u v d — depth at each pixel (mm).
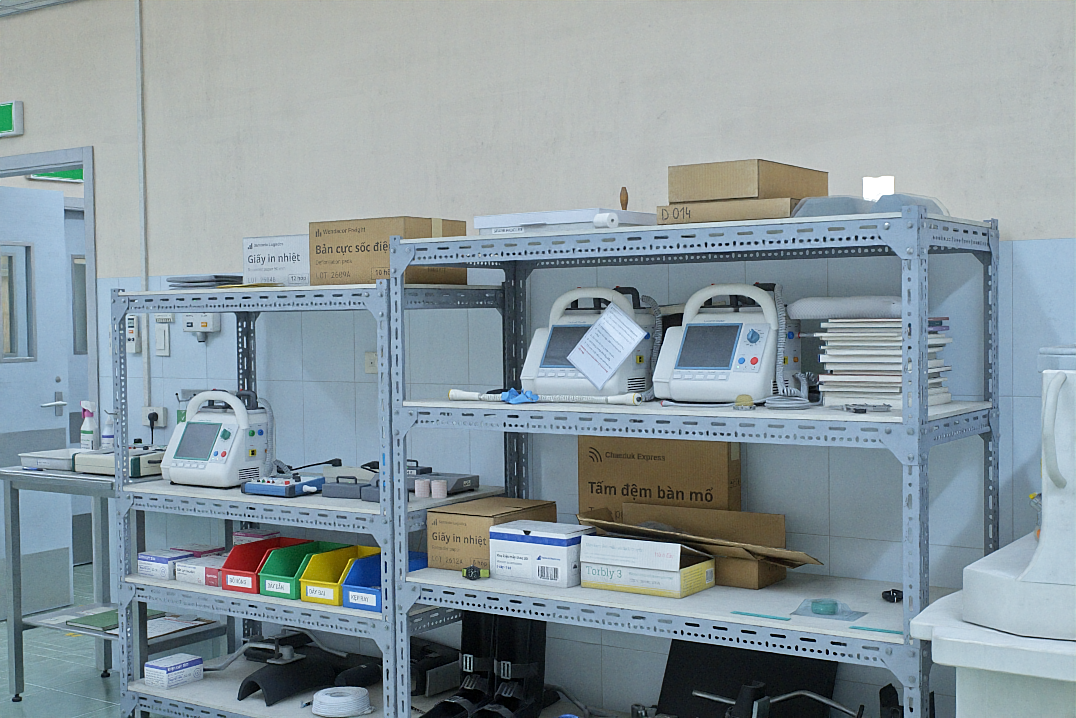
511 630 4043
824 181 3594
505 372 4290
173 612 5352
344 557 4242
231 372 5121
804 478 3838
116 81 5434
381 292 3822
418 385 4614
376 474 4364
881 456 3710
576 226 3587
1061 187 3423
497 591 3638
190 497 4305
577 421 3476
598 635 4243
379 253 4022
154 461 4758
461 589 3706
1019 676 2618
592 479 4071
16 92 5799
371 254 4040
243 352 4972
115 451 4498
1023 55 3464
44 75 5689
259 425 4463
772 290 3531
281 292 4049
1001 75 3496
